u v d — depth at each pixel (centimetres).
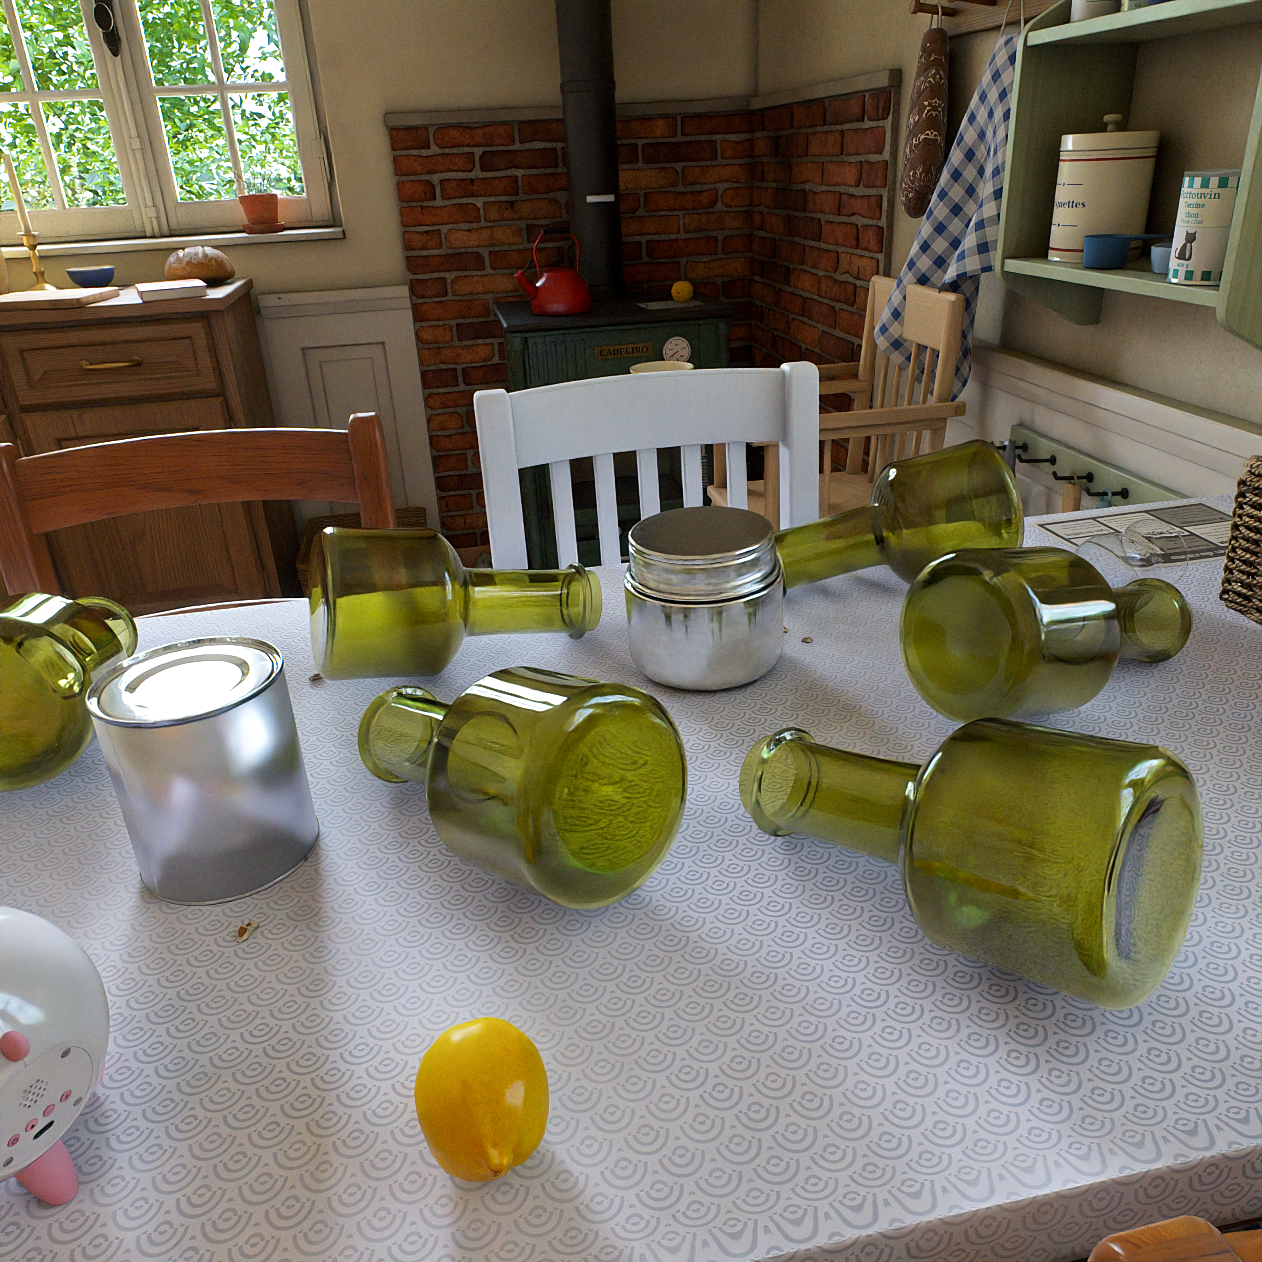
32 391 226.7
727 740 69.9
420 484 300.1
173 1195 40.5
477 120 263.0
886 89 197.5
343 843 61.2
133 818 55.1
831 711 72.9
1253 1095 42.4
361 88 257.6
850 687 76.0
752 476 316.5
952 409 155.4
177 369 231.2
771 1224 38.2
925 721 71.0
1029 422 162.2
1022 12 145.3
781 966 50.4
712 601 72.3
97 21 247.6
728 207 285.2
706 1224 38.4
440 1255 37.8
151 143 266.5
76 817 65.1
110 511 96.6
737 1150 41.2
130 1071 46.3
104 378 229.2
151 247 260.5
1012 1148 40.7
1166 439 130.3
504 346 288.3
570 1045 46.5
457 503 304.6
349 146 262.4
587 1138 42.0
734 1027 47.0
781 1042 46.1
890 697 74.3
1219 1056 44.2
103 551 244.4
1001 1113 42.2
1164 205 129.8
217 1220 39.4
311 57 266.7
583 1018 47.9
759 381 103.5
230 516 246.4
